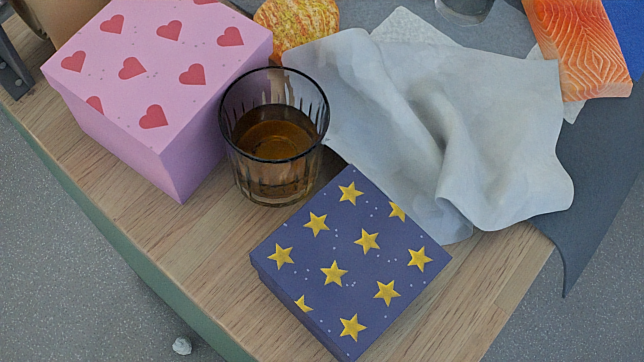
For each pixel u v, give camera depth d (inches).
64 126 20.08
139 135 15.55
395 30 22.58
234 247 18.47
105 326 50.98
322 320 14.98
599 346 52.42
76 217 55.53
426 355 17.25
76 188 21.54
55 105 20.46
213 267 18.13
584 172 20.12
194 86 16.35
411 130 18.84
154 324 51.42
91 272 53.16
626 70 21.65
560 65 21.55
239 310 17.57
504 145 19.40
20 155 58.19
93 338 50.39
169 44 16.98
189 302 20.29
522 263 18.73
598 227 20.92
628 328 53.31
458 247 18.88
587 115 21.34
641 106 22.02
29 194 56.28
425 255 15.93
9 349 49.14
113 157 19.64
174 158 16.29
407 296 15.38
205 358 50.38
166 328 51.34
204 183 19.40
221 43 17.08
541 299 54.41
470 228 18.82
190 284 17.84
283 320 17.52
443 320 17.76
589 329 53.18
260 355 17.00
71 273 52.96
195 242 18.46
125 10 17.52
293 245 15.86
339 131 20.44
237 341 17.24
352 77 19.07
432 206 19.07
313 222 16.19
